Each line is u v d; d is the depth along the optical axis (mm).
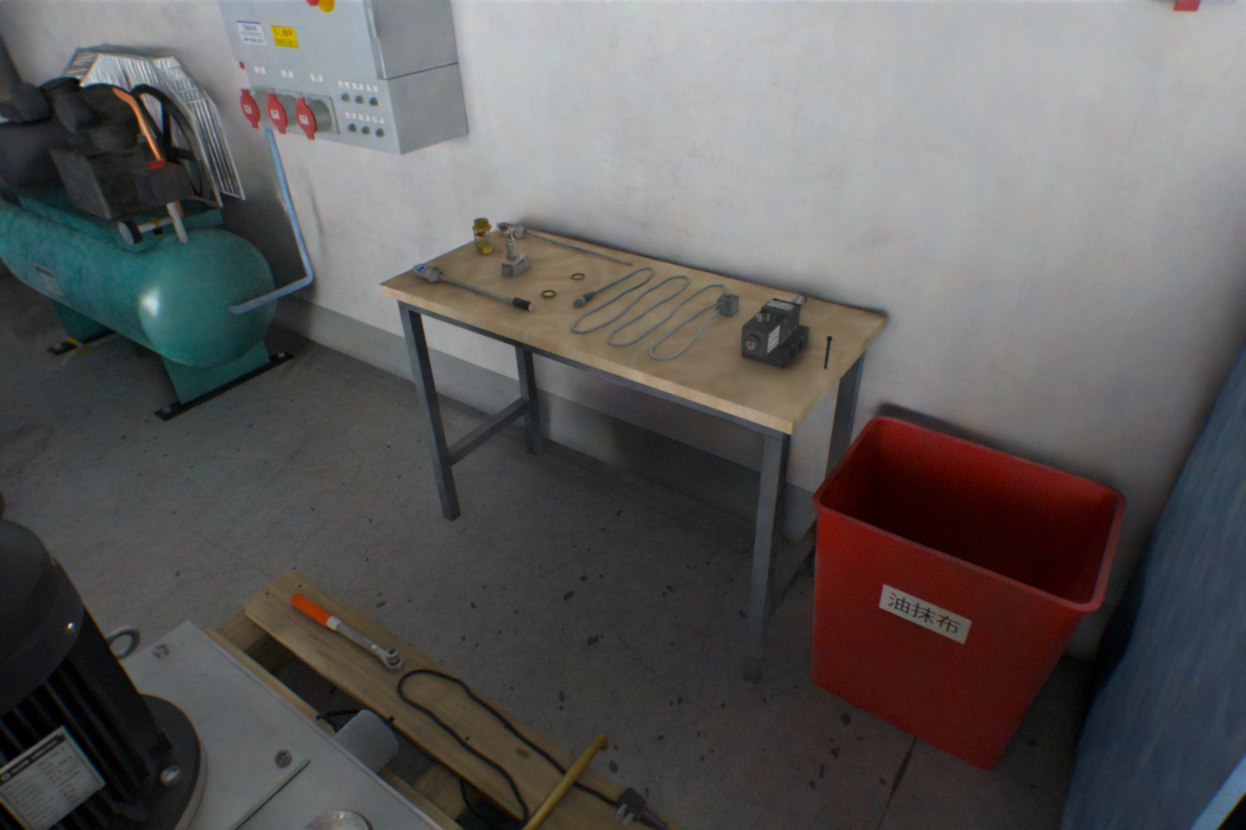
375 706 1285
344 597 1650
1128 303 1117
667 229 1536
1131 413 1187
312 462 2054
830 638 1325
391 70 1517
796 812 1233
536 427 2003
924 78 1133
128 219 1924
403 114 1572
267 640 1540
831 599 1269
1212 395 1110
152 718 796
